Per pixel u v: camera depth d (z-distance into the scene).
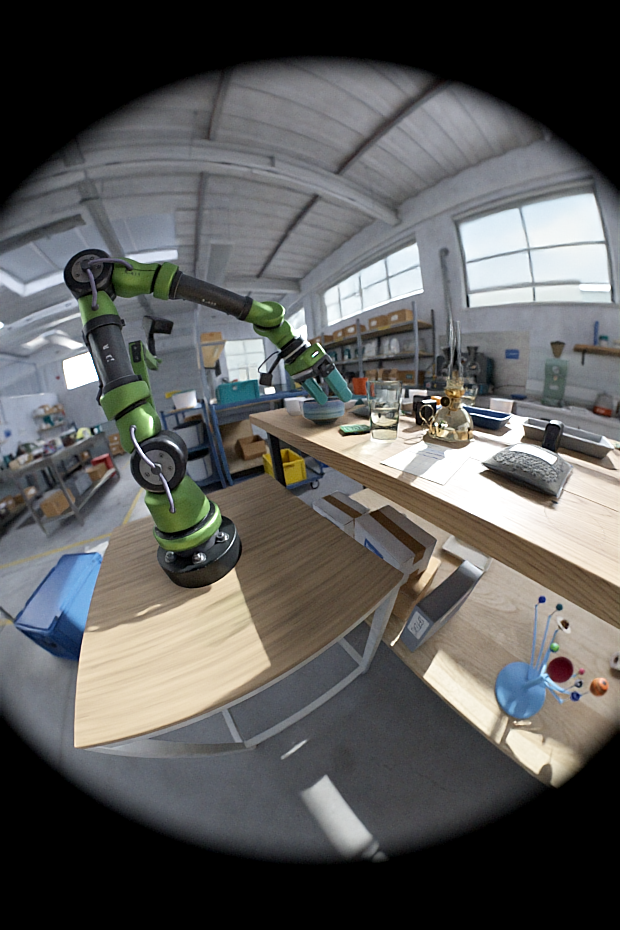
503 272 1.172
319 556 0.354
